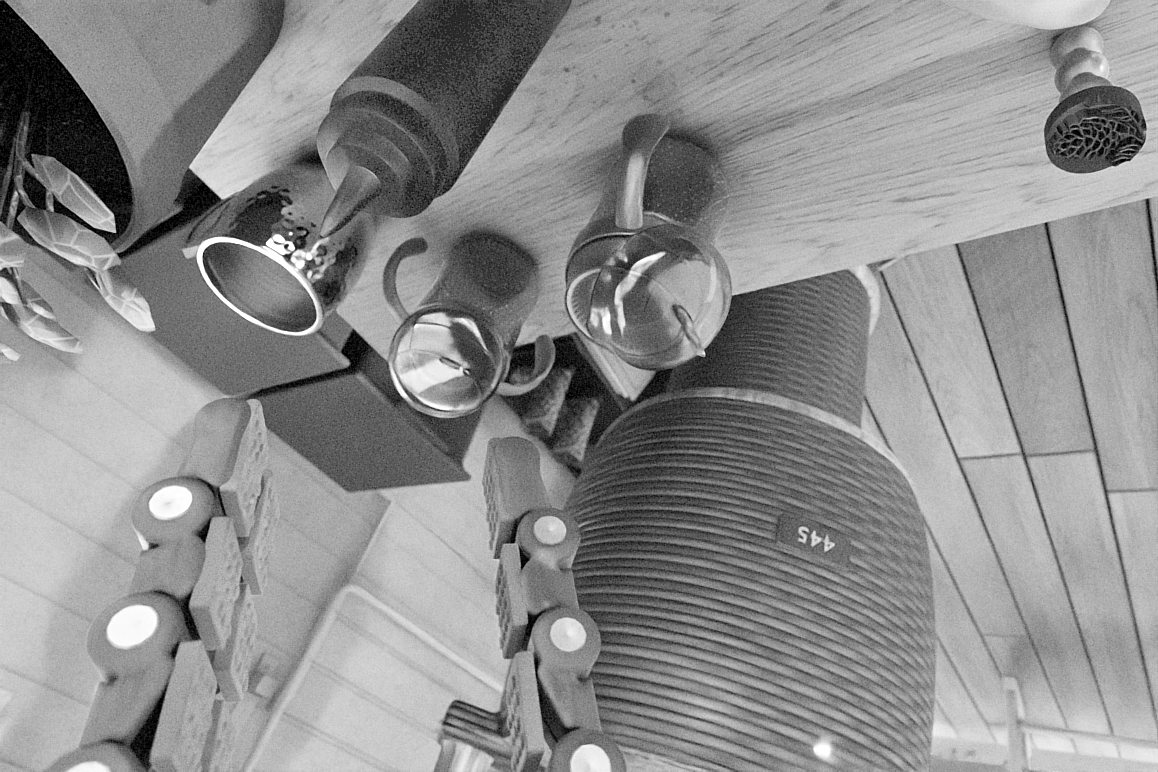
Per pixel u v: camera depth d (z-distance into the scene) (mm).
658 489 624
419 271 585
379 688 1780
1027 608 2315
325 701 1661
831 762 504
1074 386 1587
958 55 349
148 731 124
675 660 527
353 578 1726
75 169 393
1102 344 1484
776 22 362
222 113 405
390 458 1502
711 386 790
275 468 1645
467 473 1475
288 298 543
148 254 1194
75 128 367
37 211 309
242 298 523
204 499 148
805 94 385
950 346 1603
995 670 2700
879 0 341
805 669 526
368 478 1609
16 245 294
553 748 154
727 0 361
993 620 2432
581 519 664
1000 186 392
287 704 1591
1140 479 1741
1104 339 1473
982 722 3093
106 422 1386
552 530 173
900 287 1522
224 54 378
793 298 846
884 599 578
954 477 1934
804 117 395
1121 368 1515
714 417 667
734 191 443
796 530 580
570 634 156
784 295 848
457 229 536
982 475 1895
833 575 570
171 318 1330
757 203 444
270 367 1360
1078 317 1452
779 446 637
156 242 1163
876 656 551
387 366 1371
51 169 287
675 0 368
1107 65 307
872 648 552
